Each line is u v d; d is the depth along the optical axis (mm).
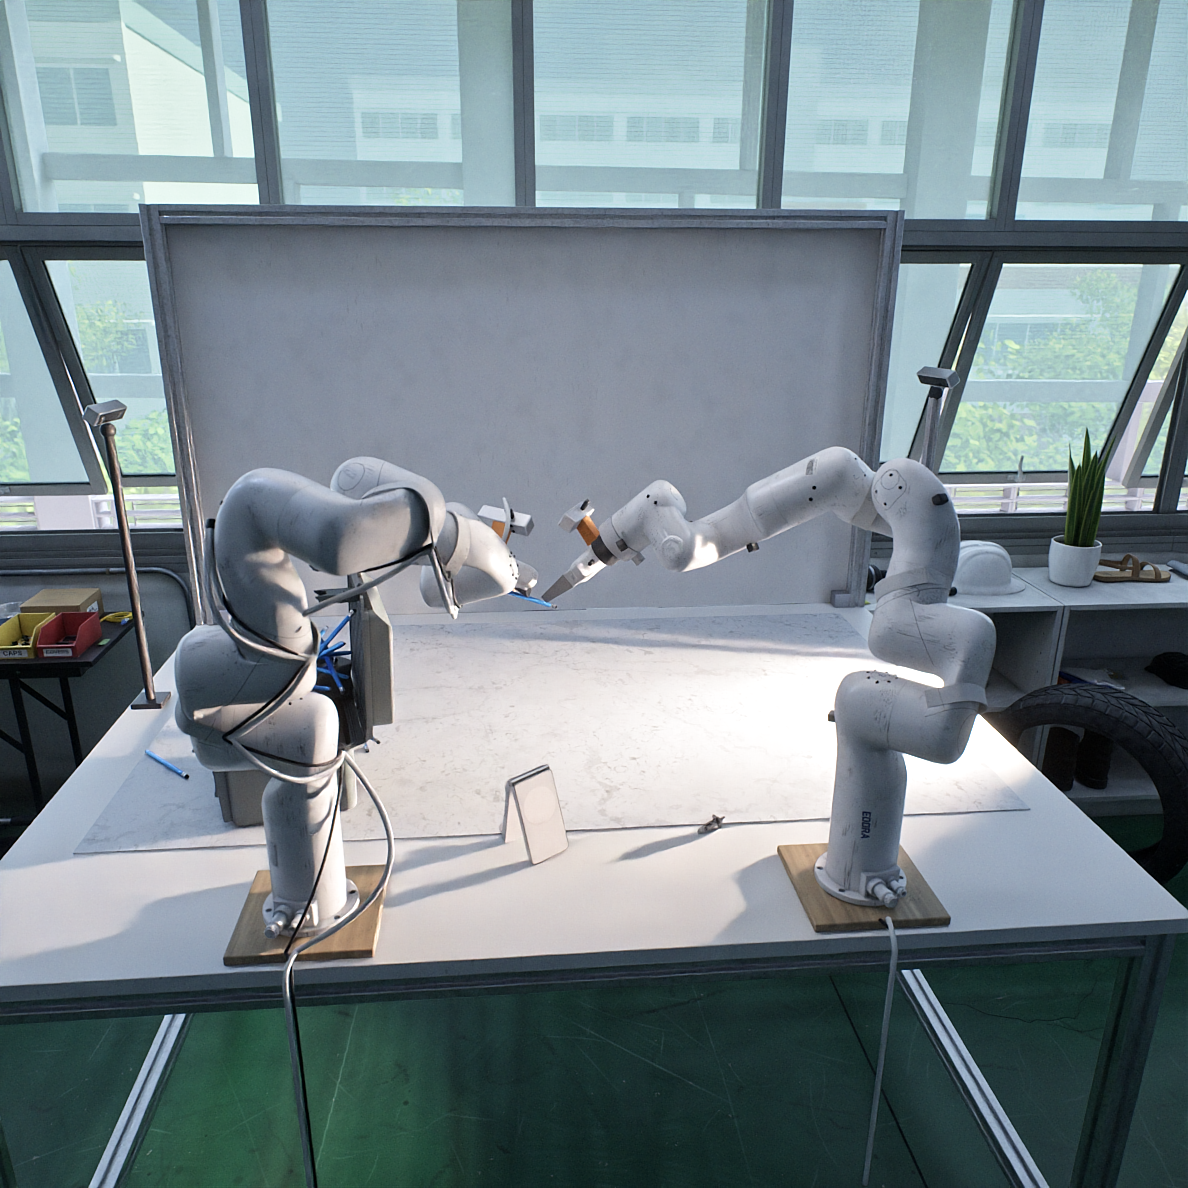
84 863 1423
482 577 1348
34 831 1503
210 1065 2205
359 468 1136
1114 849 1467
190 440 2225
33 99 3901
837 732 1291
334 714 1212
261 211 2070
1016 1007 2386
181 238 2113
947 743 1191
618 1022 2335
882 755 1277
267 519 1043
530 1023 2331
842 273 2261
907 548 1277
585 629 2334
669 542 1487
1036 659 3054
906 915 1295
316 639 1157
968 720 1204
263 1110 2089
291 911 1247
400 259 2167
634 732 1822
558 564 2434
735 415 2352
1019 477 3564
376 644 1478
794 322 2289
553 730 1829
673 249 2211
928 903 1319
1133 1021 1379
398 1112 2085
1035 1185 1689
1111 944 1341
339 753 1231
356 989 1253
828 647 2230
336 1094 2130
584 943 1260
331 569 1028
